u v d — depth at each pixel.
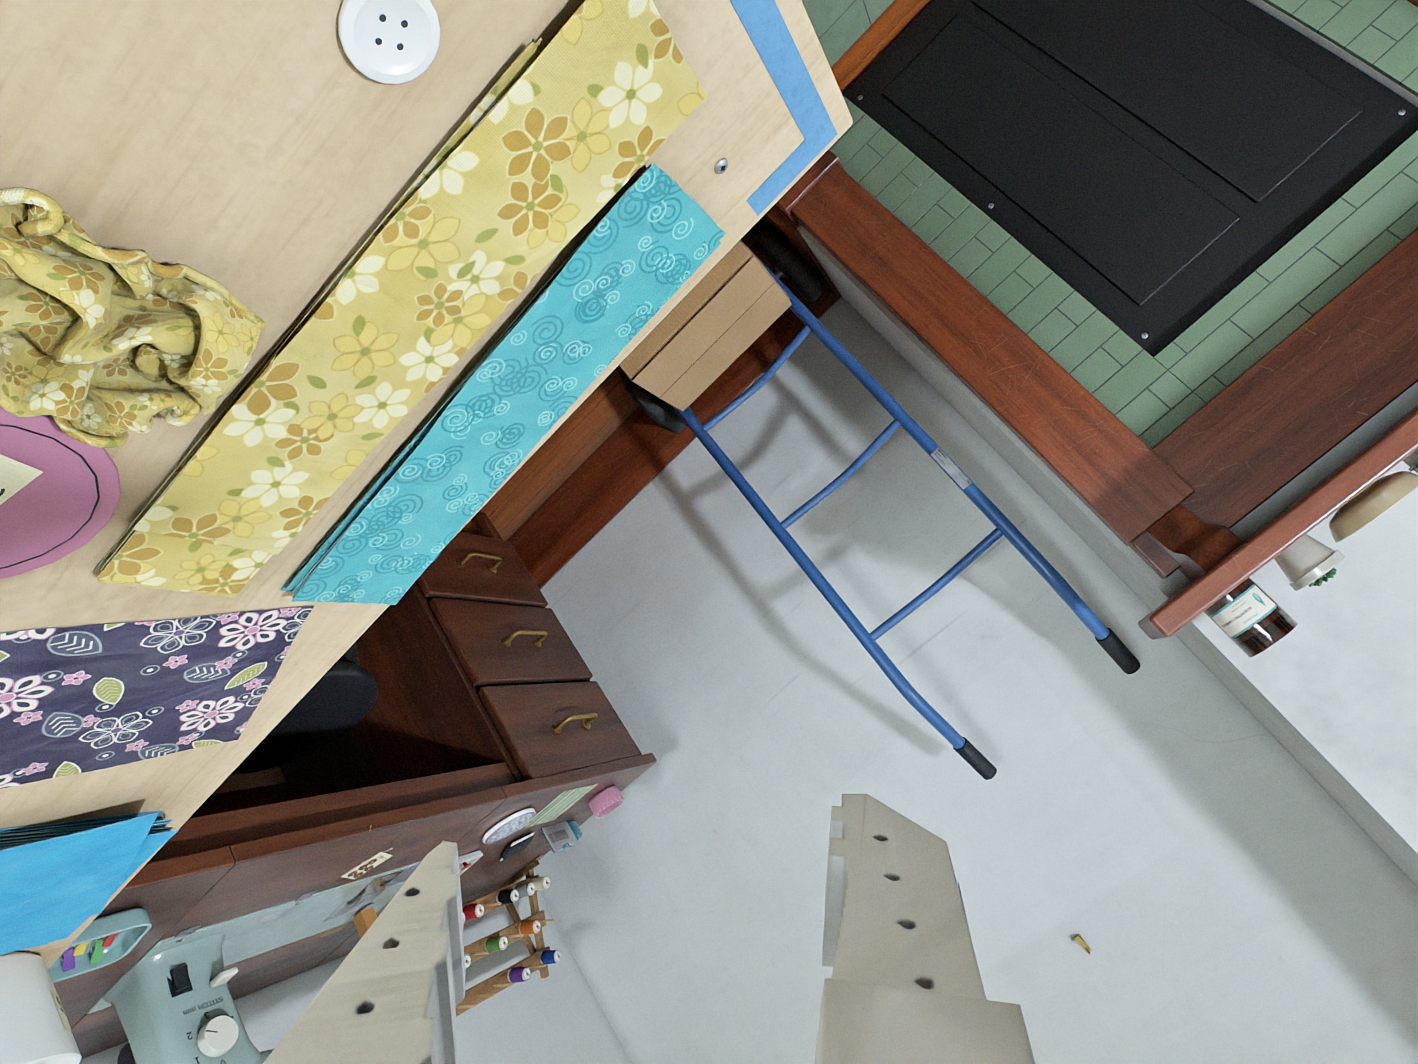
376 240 0.250
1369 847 1.258
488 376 0.328
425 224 0.256
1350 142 1.140
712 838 1.761
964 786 1.546
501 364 0.327
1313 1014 1.258
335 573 0.369
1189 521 1.110
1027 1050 0.061
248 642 0.384
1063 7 1.349
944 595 1.612
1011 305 1.309
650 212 0.309
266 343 0.265
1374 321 1.058
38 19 0.168
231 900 0.900
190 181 0.212
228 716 0.423
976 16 1.423
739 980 1.689
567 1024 1.715
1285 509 1.046
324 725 1.365
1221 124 1.216
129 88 0.188
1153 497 1.147
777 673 1.747
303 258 0.249
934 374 1.481
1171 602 0.982
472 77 0.236
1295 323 1.126
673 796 1.816
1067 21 1.343
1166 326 1.219
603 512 1.987
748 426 1.859
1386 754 1.022
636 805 1.854
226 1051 0.880
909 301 1.349
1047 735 1.493
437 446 0.342
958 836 1.538
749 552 1.815
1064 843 1.455
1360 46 1.132
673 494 1.923
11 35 0.167
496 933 1.588
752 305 1.478
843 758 1.658
